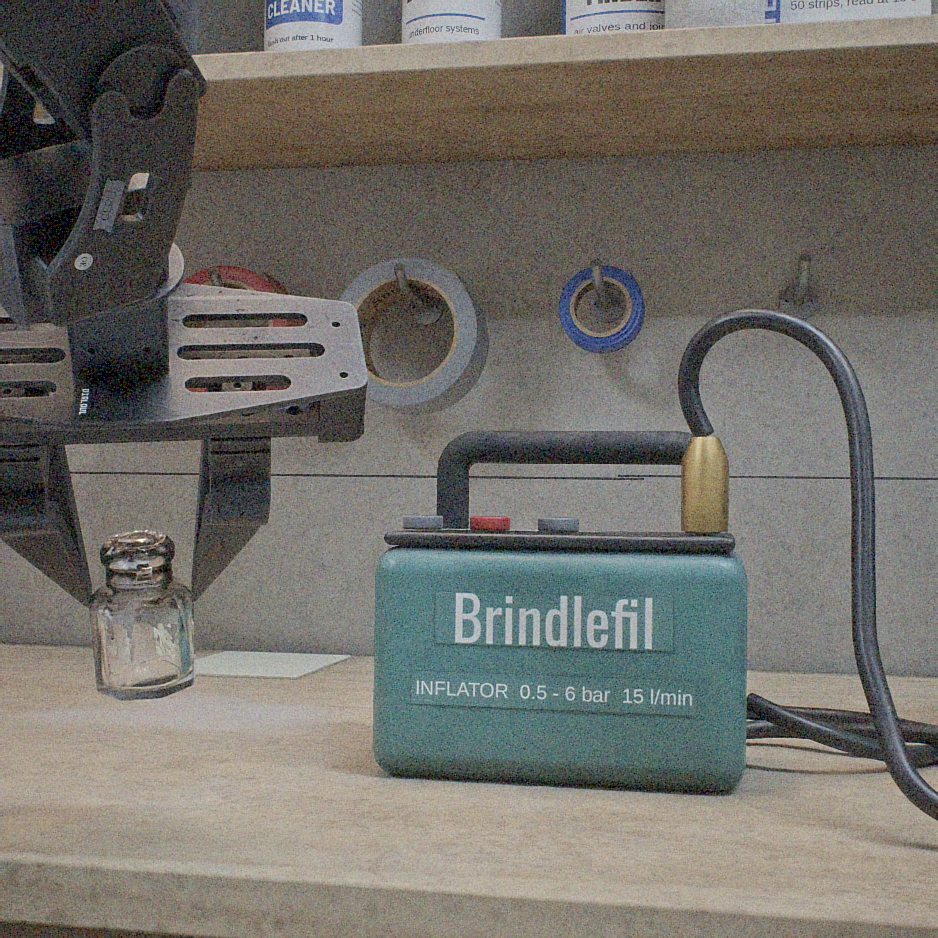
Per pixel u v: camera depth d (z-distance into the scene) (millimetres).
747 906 396
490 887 412
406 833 477
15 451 409
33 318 364
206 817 497
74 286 348
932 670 955
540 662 558
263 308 435
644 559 554
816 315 978
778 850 461
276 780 565
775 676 936
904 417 964
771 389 983
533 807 521
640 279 1004
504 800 533
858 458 523
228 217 1069
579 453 630
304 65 828
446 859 443
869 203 973
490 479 1021
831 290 977
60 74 313
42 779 561
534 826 490
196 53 965
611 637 552
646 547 555
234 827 483
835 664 968
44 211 346
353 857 444
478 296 1027
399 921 413
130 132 329
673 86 837
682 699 546
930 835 485
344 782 563
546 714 557
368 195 1047
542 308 1018
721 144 969
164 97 329
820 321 977
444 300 1000
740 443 986
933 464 959
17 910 438
